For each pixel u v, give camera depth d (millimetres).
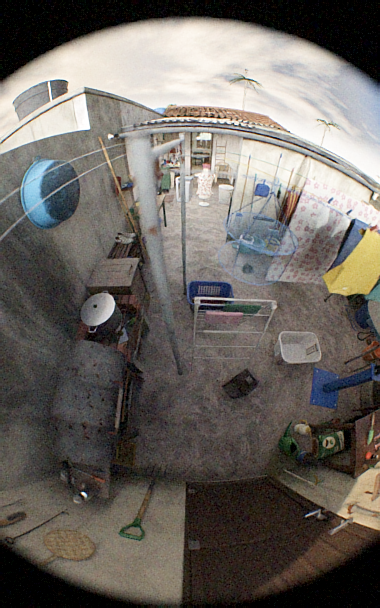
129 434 1299
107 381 891
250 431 1464
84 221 1346
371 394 1318
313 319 2180
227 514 612
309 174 1743
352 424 814
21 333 764
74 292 1358
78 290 1419
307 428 1245
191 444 1411
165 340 2025
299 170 1739
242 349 1964
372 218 879
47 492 454
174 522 523
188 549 277
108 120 1054
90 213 1414
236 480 1157
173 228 3324
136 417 1547
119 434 1291
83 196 1223
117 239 2023
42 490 445
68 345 911
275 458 1269
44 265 945
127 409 1372
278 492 786
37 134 685
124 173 1944
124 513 543
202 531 443
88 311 1196
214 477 1206
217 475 1217
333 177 1627
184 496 881
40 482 520
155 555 215
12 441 486
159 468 1151
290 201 1975
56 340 1121
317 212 1031
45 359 978
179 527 473
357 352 1857
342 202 874
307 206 1019
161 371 1826
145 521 500
